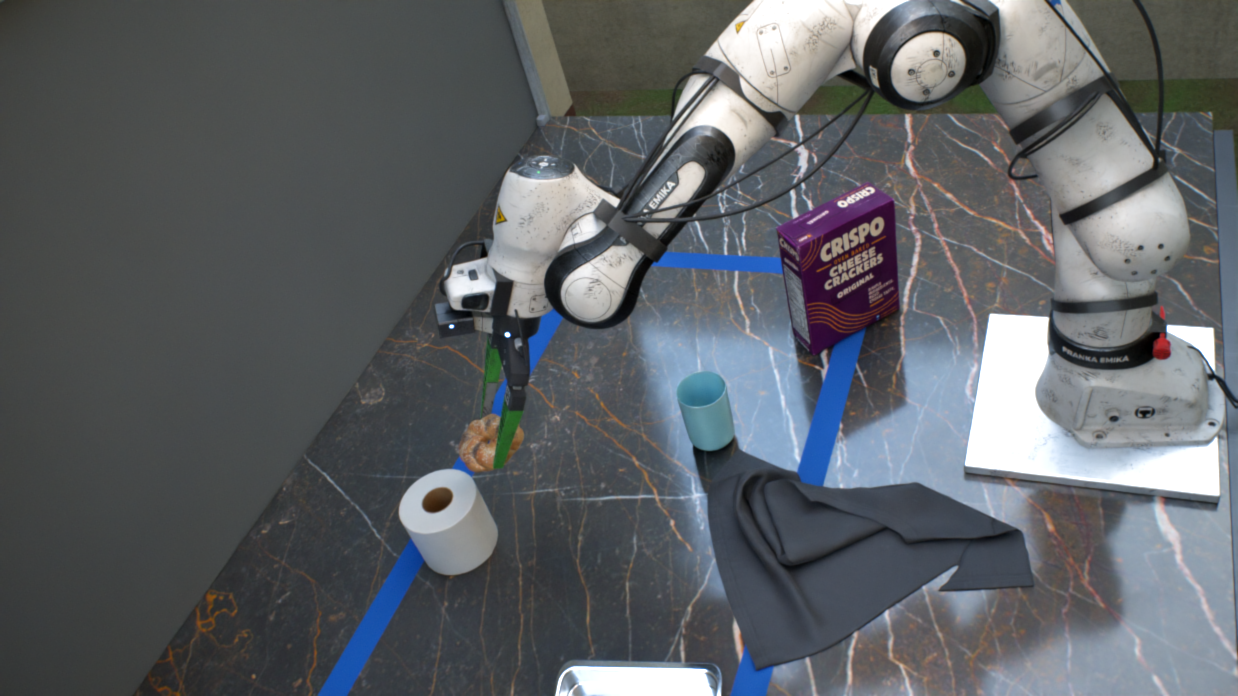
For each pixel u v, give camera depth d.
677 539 1.373
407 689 1.296
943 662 1.168
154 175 1.348
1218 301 1.469
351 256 1.723
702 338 1.649
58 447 1.251
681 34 3.803
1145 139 1.032
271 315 1.563
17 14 1.161
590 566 1.372
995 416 1.385
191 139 1.399
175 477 1.419
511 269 1.170
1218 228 1.580
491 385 1.362
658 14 3.776
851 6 0.999
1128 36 3.275
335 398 1.715
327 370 1.691
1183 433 1.290
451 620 1.358
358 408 1.707
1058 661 1.140
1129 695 1.097
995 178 1.782
